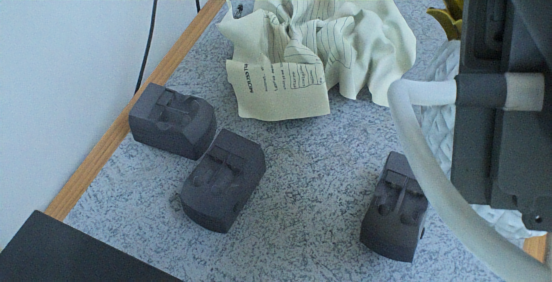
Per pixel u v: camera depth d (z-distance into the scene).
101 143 0.570
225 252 0.483
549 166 0.182
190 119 0.531
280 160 0.542
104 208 0.518
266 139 0.560
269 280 0.465
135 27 0.717
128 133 0.573
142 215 0.511
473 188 0.213
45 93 0.596
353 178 0.525
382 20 0.575
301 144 0.554
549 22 0.087
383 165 0.533
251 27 0.579
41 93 0.591
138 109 0.544
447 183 0.134
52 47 0.587
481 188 0.213
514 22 0.172
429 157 0.144
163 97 0.554
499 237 0.116
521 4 0.092
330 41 0.552
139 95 0.610
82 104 0.659
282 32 0.592
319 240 0.486
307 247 0.483
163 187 0.529
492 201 0.195
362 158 0.539
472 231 0.120
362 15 0.582
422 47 0.632
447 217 0.128
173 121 0.544
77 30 0.616
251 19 0.580
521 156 0.183
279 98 0.555
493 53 0.193
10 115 0.558
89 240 0.364
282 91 0.551
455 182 0.214
